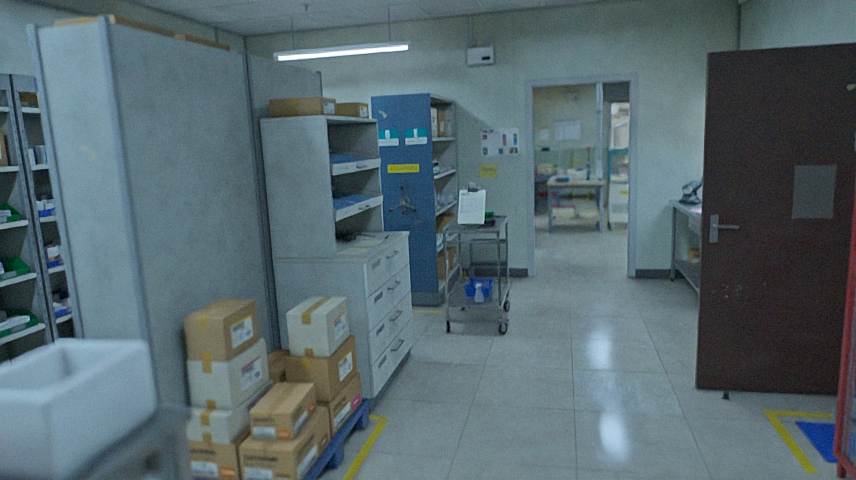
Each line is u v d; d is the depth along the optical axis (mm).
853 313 2406
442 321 5019
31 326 3626
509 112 6183
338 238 3835
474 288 4792
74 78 2221
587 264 6935
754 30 5140
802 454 2742
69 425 1247
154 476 1548
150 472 1549
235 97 3000
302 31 6533
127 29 2252
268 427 2477
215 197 2823
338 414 2914
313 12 5701
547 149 11740
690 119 5797
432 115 5306
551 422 3169
